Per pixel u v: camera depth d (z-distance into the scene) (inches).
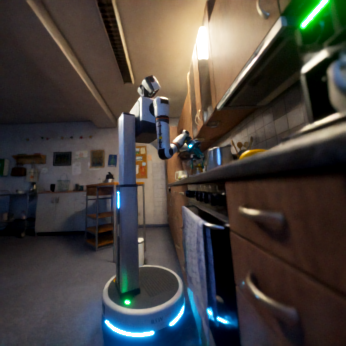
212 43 45.88
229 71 36.12
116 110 141.73
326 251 7.19
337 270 6.76
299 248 8.58
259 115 46.68
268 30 23.46
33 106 130.11
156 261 77.34
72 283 61.59
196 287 23.77
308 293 8.15
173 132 129.47
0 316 46.43
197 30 71.42
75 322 43.37
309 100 14.20
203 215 27.18
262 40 24.91
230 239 17.18
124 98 123.29
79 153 155.98
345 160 5.83
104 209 130.19
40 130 159.96
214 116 51.56
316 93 14.25
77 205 130.90
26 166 154.71
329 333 7.19
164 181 150.83
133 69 93.50
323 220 7.27
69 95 103.35
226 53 37.28
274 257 10.59
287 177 9.20
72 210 130.36
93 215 104.14
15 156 152.05
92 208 130.42
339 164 6.17
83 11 62.17
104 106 125.25
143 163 153.44
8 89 107.54
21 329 41.77
